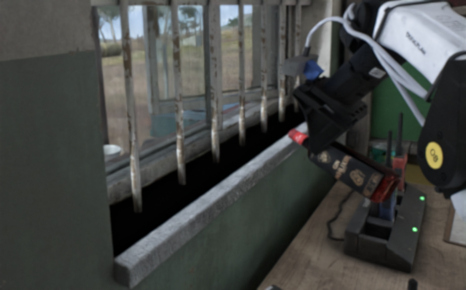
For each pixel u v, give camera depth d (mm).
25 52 315
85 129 373
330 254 719
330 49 1037
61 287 366
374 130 1133
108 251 413
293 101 1136
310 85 595
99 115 386
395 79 452
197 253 563
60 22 340
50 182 346
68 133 357
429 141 358
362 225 717
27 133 323
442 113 337
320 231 801
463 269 640
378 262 673
